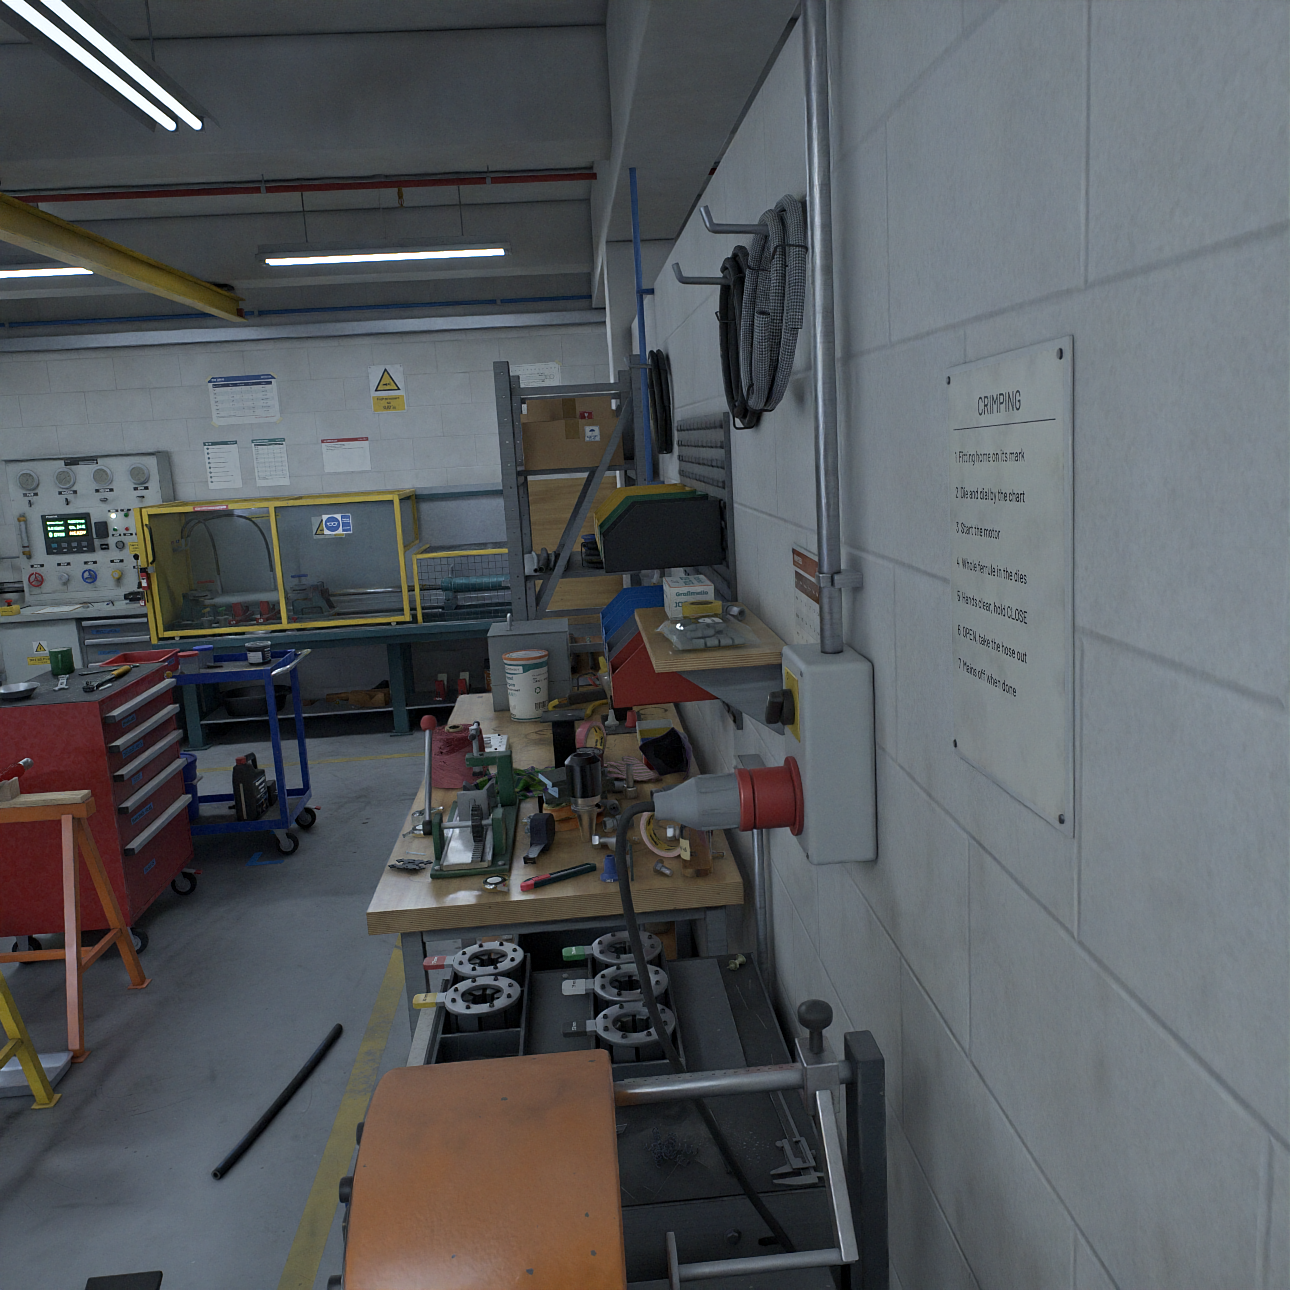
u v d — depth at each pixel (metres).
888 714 1.129
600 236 5.179
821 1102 0.967
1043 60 0.679
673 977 1.956
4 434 7.077
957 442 0.865
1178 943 0.591
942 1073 1.029
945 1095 1.024
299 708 5.256
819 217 1.138
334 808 5.602
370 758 6.474
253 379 7.136
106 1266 2.485
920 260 0.934
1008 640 0.789
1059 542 0.695
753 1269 0.904
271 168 3.848
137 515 6.441
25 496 6.910
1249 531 0.504
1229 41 0.494
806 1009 0.978
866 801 1.194
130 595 6.872
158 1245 2.543
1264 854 0.509
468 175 5.518
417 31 3.611
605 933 3.274
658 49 2.432
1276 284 0.473
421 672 7.542
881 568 1.118
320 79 3.612
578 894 2.101
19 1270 2.488
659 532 2.157
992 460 0.796
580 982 1.805
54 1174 2.820
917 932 1.079
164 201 5.780
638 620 1.970
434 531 7.327
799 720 1.204
